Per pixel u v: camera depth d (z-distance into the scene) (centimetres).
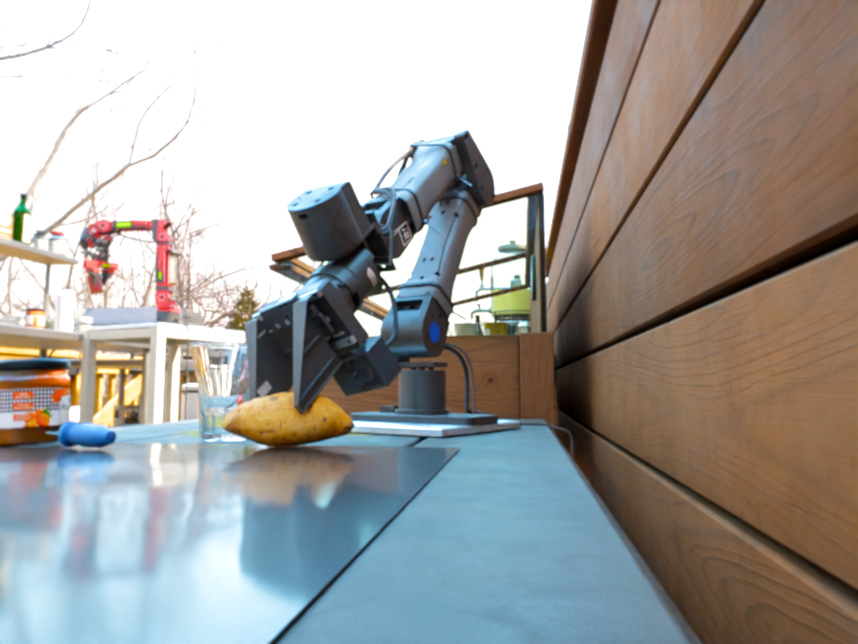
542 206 119.2
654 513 63.6
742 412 37.8
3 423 59.0
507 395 117.0
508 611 16.5
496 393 117.3
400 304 83.7
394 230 75.2
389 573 19.8
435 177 83.7
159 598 16.9
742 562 38.2
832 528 27.0
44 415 60.2
